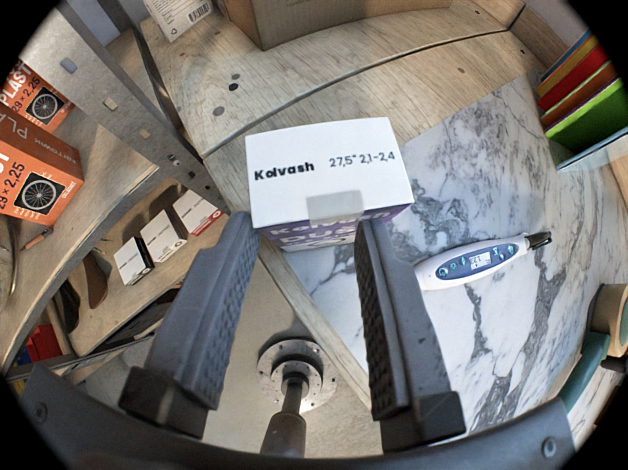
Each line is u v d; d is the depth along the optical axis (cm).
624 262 18.2
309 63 23.2
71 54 6.5
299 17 20.9
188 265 57.4
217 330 5.5
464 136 21.4
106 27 24.0
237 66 23.4
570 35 15.8
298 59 23.4
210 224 58.7
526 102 22.8
